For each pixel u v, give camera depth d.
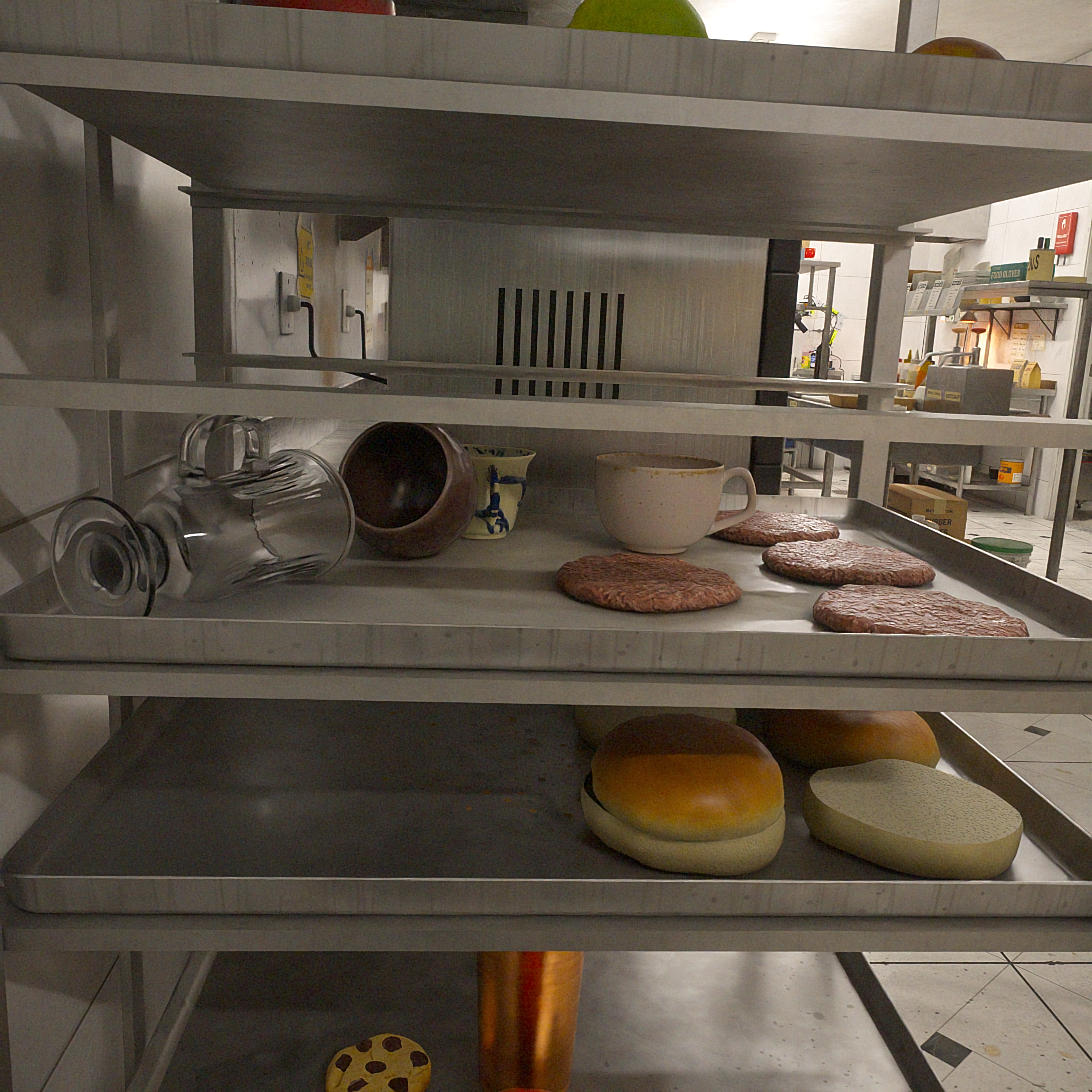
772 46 0.417
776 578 0.667
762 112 0.417
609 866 0.542
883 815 0.558
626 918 0.500
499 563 0.672
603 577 0.599
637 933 0.490
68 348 0.638
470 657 0.463
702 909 0.498
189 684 0.450
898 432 0.449
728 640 0.469
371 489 0.694
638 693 0.465
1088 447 0.456
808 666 0.477
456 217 0.828
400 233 0.934
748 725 0.751
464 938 0.485
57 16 0.397
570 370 0.826
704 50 0.416
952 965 1.834
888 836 0.538
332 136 0.540
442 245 0.938
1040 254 3.279
